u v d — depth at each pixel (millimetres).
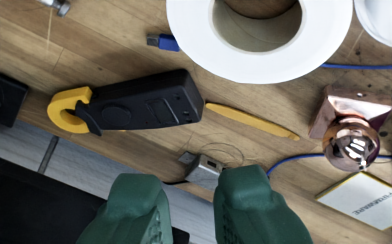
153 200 148
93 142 657
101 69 548
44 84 581
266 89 535
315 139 588
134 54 523
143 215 145
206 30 418
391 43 410
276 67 438
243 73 449
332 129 502
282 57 428
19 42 533
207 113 579
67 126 600
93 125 575
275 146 609
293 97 539
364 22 399
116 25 496
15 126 675
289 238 134
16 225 437
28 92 596
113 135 639
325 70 503
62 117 592
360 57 483
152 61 527
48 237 446
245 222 139
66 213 467
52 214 460
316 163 624
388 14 377
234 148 624
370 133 488
